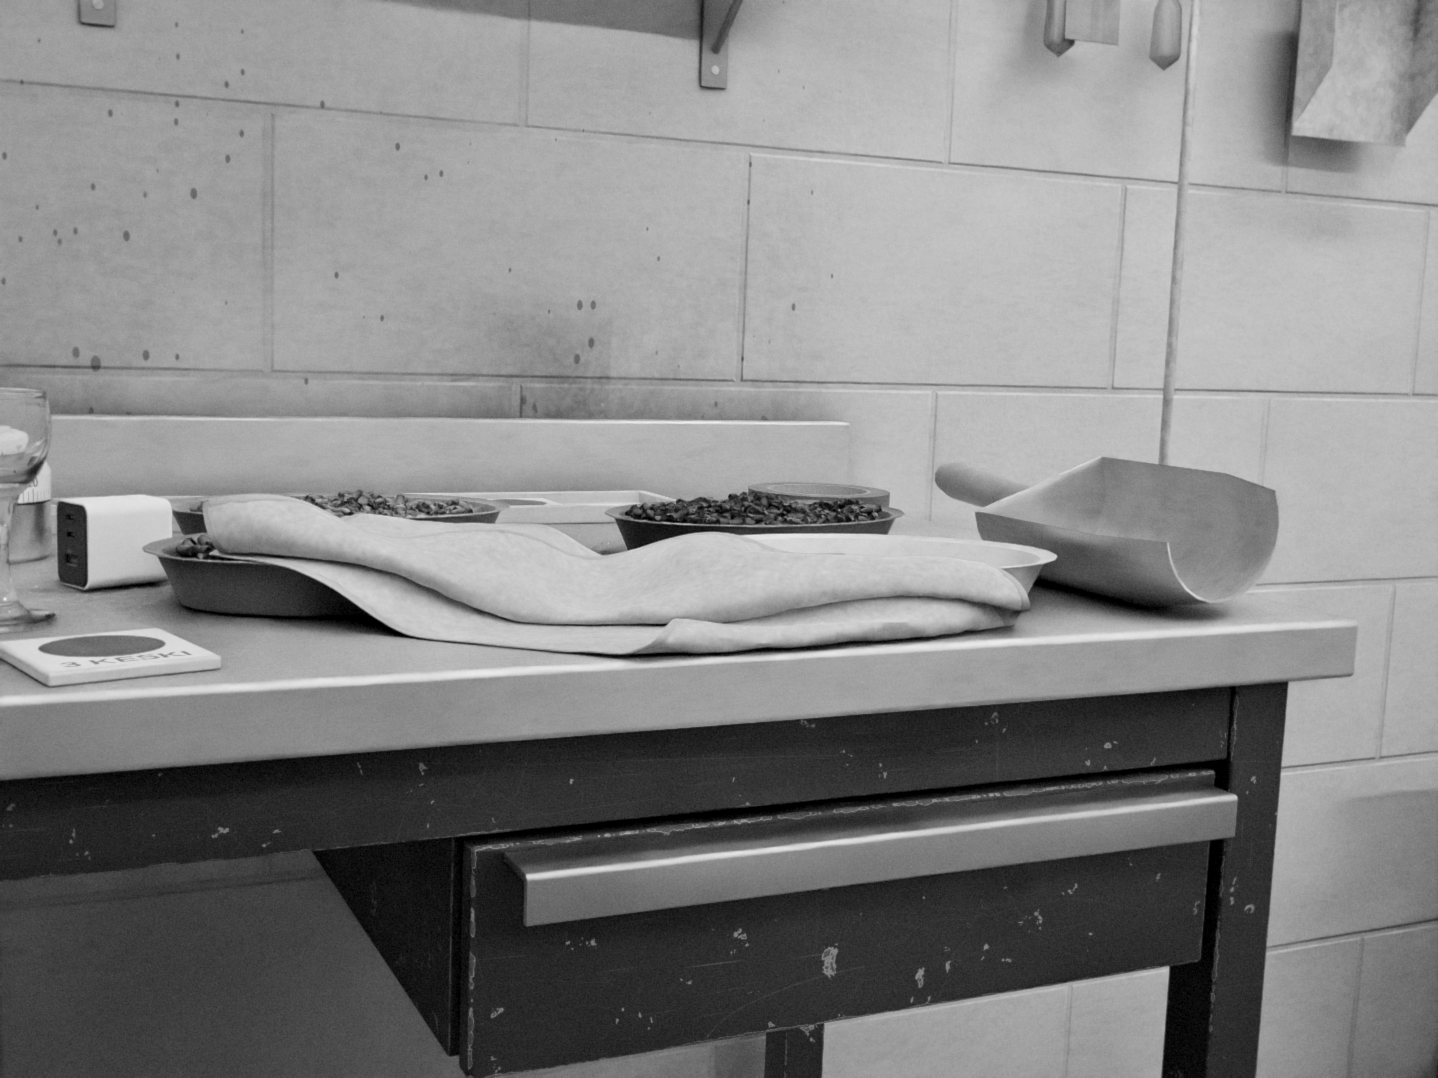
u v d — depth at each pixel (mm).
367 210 1288
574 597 868
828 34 1434
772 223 1435
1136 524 1045
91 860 691
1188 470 998
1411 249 1752
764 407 1456
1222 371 1667
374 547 803
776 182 1432
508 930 777
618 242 1378
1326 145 1684
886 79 1463
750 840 802
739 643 774
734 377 1439
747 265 1431
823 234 1457
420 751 745
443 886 795
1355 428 1752
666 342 1408
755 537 971
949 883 881
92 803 688
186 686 673
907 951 875
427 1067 1404
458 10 1297
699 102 1392
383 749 710
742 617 834
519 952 781
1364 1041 1882
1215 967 963
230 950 1320
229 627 796
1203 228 1633
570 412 1380
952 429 1541
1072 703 897
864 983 866
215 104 1231
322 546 799
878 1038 1597
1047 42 1485
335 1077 1371
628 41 1359
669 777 800
